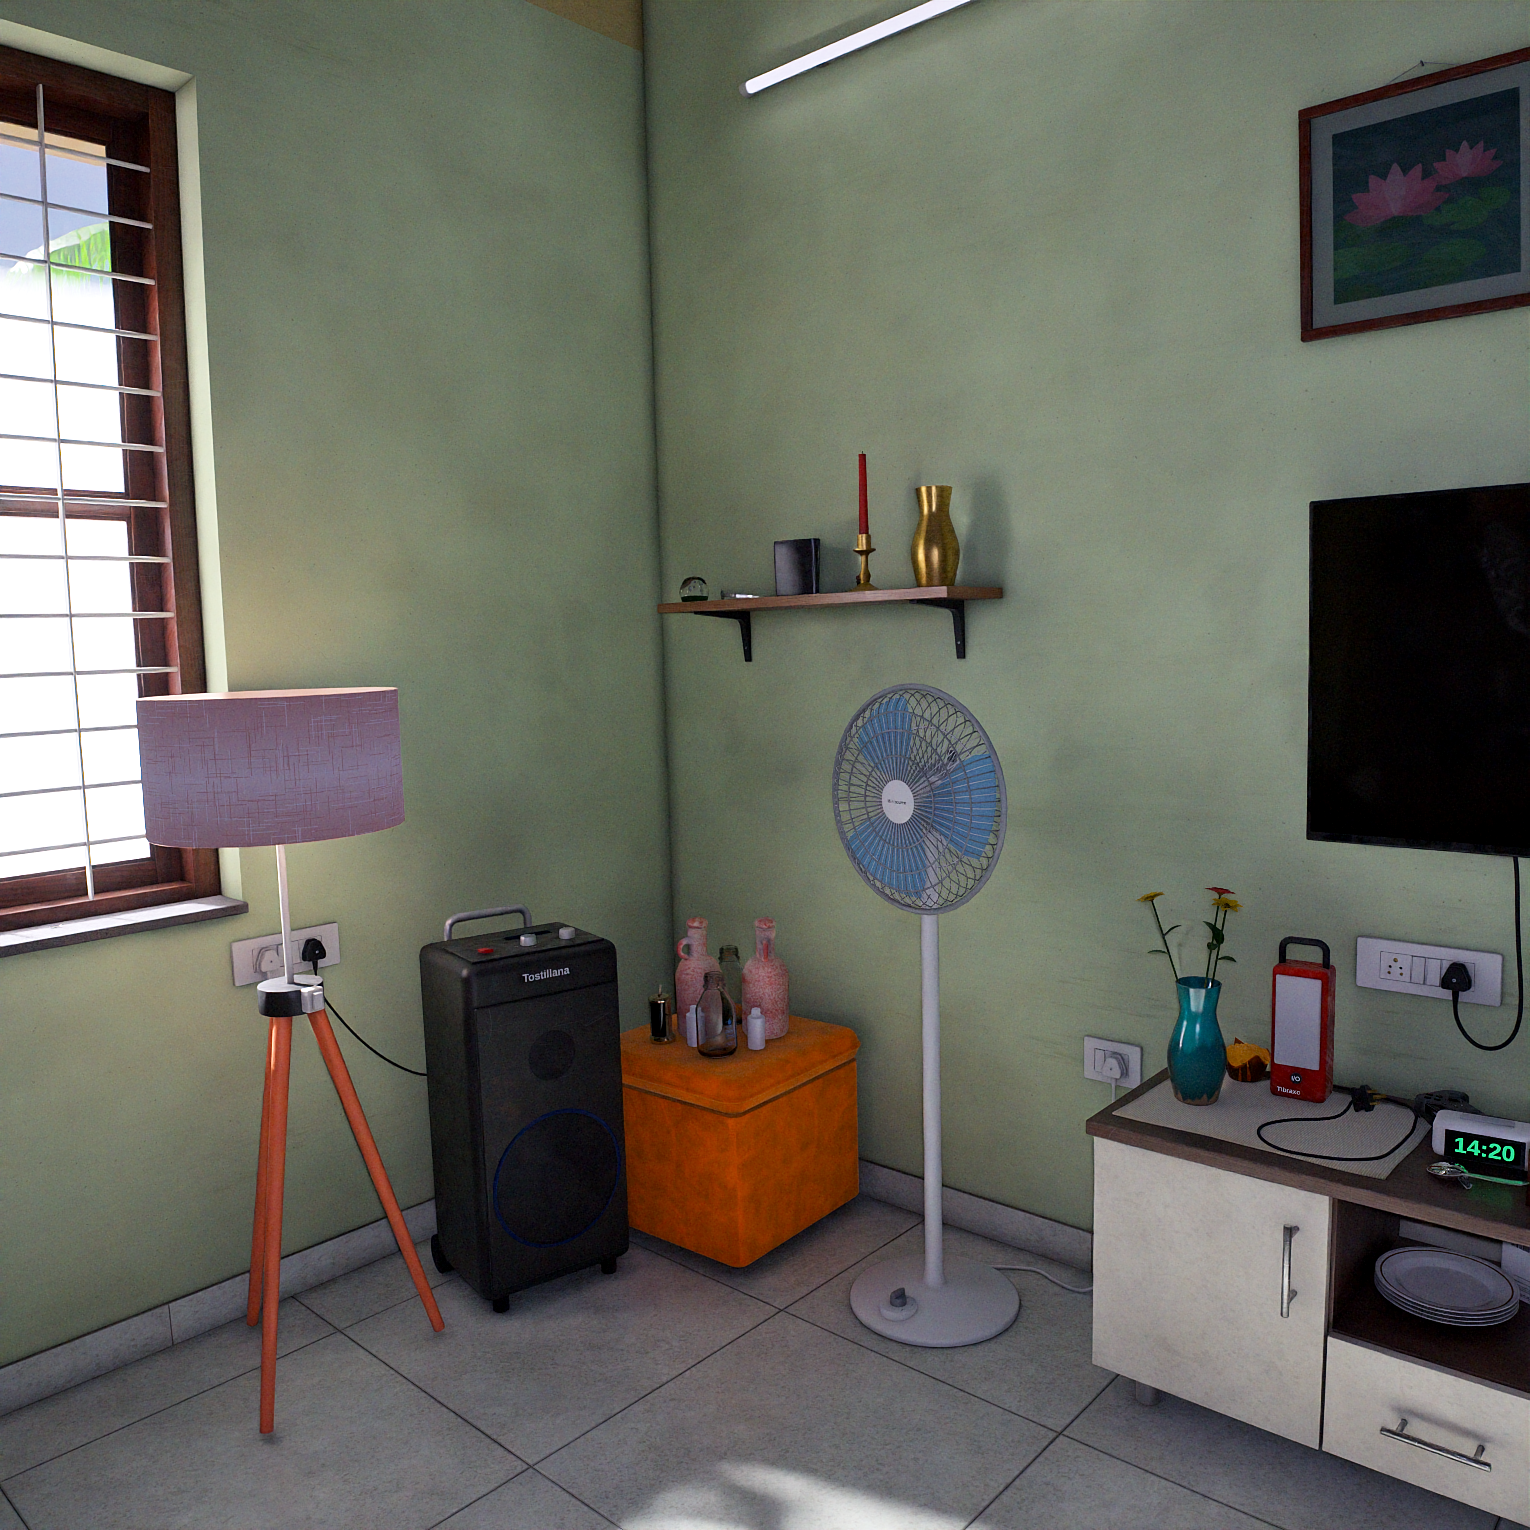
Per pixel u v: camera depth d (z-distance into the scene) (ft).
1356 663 6.357
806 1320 7.521
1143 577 7.345
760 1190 8.123
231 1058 7.601
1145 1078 7.623
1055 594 7.750
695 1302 7.768
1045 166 7.517
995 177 7.756
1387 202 6.218
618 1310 7.693
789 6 8.732
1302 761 6.809
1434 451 6.209
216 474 7.382
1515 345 5.913
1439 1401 5.358
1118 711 7.533
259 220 7.497
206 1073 7.484
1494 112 5.846
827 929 9.279
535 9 8.964
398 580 8.352
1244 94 6.668
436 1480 6.091
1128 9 7.060
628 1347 7.272
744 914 9.856
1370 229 6.287
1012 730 8.050
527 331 9.058
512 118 8.863
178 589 7.544
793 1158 8.396
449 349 8.567
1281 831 6.922
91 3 6.686
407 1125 8.574
